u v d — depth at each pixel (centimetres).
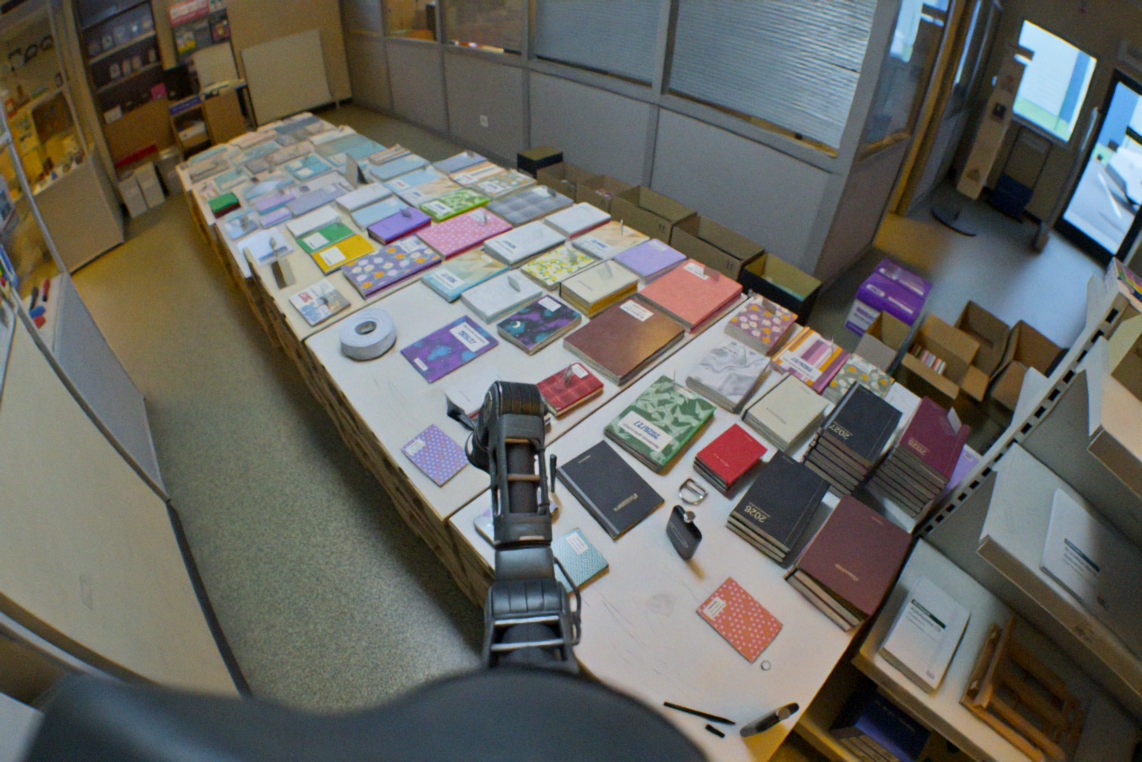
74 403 107.2
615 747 9.4
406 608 146.4
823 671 85.2
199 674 98.5
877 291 229.0
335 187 239.3
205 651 111.7
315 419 194.5
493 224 183.1
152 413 190.4
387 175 247.9
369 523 165.4
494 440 60.4
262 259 170.4
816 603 94.3
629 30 231.9
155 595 102.4
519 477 58.2
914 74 206.2
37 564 55.3
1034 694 76.9
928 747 104.4
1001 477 78.1
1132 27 202.7
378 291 156.8
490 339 143.3
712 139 233.4
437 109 393.8
